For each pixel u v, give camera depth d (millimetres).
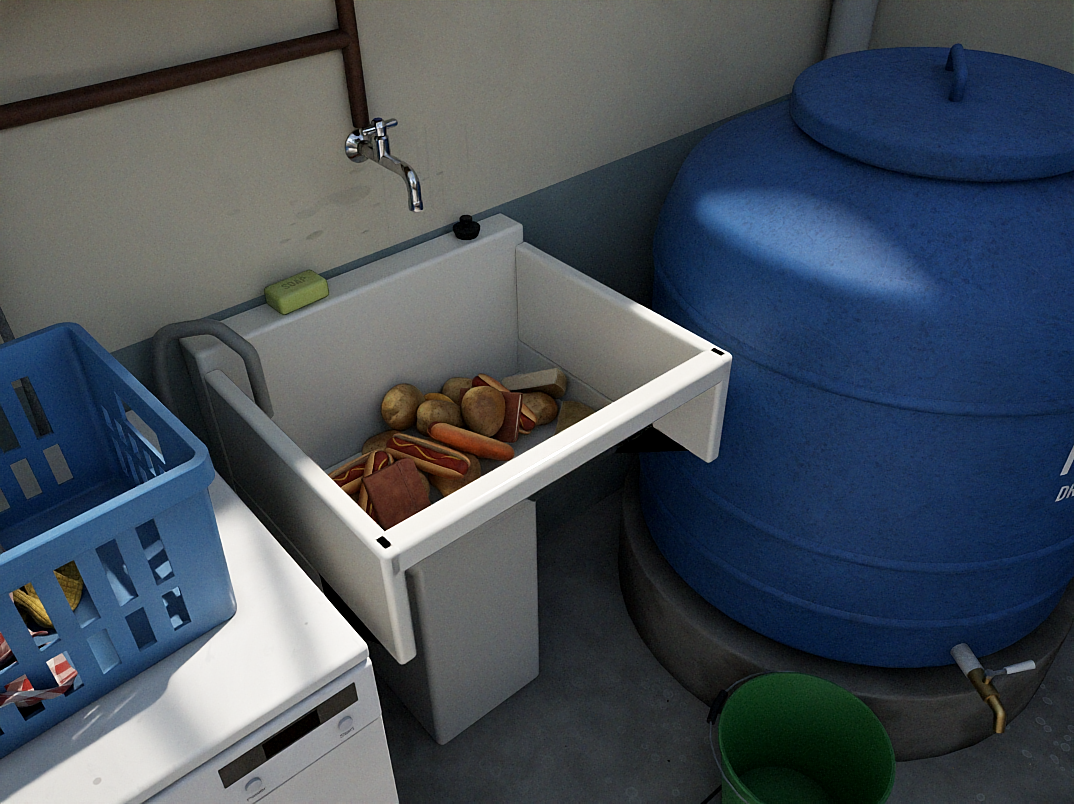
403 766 1757
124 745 856
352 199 1417
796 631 1637
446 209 1548
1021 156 1253
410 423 1534
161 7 1115
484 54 1452
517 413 1527
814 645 1638
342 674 940
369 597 1119
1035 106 1351
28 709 881
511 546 1608
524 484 1129
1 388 999
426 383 1611
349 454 1569
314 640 945
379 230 1478
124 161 1170
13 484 1053
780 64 1962
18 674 814
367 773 1054
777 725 1680
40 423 1218
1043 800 1686
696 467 1614
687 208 1494
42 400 1035
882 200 1307
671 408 1274
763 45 1895
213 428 1386
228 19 1172
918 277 1245
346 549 1111
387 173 1437
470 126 1500
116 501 794
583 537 2219
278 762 930
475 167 1547
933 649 1596
